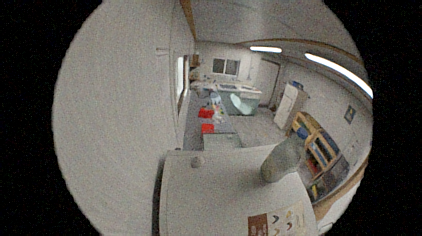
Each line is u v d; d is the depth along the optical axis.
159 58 0.352
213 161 0.408
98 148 0.088
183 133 1.292
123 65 0.147
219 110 1.833
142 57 0.221
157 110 0.405
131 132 0.208
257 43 1.673
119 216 0.068
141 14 0.121
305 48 0.706
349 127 0.755
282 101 2.873
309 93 2.200
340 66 0.325
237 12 0.501
